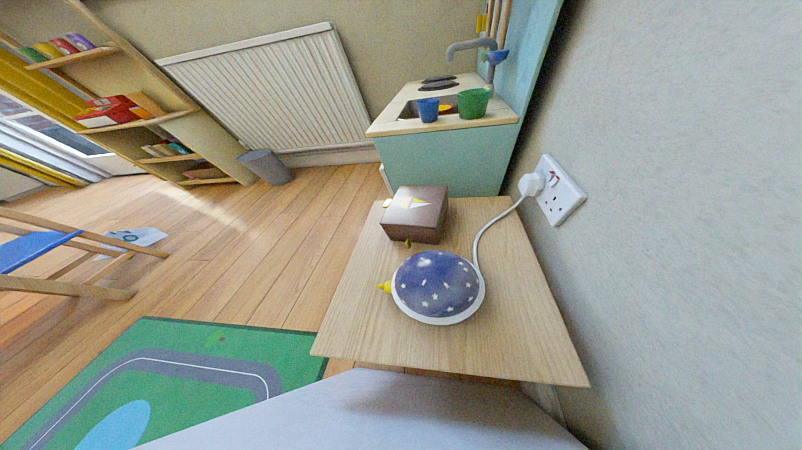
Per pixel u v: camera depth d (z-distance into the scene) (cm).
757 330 10.6
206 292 74.3
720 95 11.7
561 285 29.1
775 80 9.8
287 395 27.5
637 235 17.1
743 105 10.8
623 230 18.5
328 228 92.7
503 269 30.2
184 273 83.5
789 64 9.4
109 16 82.0
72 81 103.1
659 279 15.4
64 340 67.3
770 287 10.1
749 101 10.6
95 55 88.5
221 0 75.3
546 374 20.6
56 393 54.8
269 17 78.6
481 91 35.8
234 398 48.2
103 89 107.1
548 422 25.9
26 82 100.0
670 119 14.4
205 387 50.7
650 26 15.6
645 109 16.2
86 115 99.7
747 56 10.7
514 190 48.4
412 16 75.3
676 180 14.1
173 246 98.9
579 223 24.7
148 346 61.1
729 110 11.4
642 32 16.2
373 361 23.6
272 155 120.5
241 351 56.2
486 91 35.1
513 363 21.7
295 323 60.6
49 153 173.9
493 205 41.6
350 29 79.9
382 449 17.2
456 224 38.9
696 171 13.0
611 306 20.1
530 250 32.1
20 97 105.9
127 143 120.7
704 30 12.4
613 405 20.2
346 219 96.0
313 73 88.7
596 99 21.4
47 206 165.0
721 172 11.8
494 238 35.0
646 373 16.7
